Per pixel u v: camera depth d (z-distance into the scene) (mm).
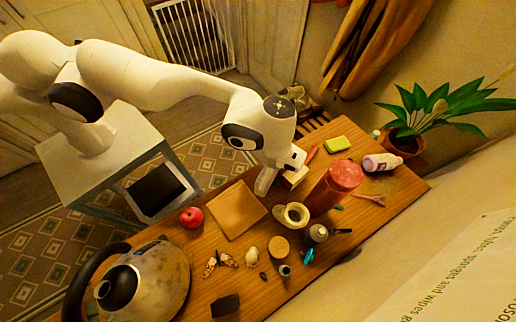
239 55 2028
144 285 411
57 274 1328
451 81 736
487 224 238
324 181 426
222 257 567
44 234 1461
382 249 415
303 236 570
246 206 623
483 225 242
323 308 337
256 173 698
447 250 243
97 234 1442
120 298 379
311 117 1320
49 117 634
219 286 541
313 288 481
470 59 666
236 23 1767
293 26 1324
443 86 729
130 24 1398
